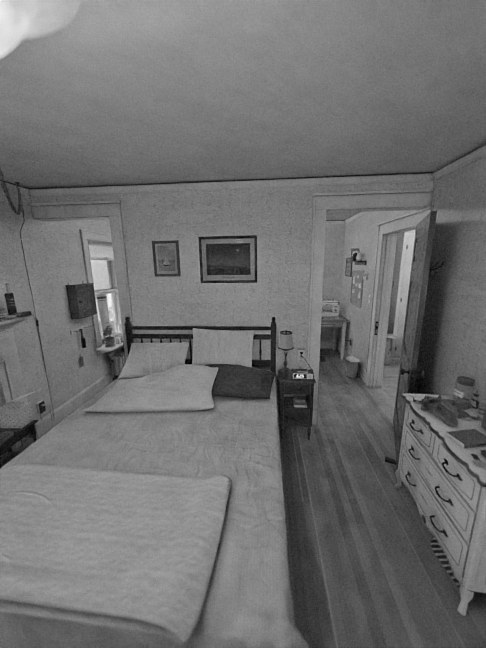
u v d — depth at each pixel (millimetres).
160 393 2005
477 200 1860
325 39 923
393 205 2402
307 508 1949
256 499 1232
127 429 1772
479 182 1843
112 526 1059
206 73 1079
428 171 2318
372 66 1055
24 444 2475
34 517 1102
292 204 2483
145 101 1258
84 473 1330
